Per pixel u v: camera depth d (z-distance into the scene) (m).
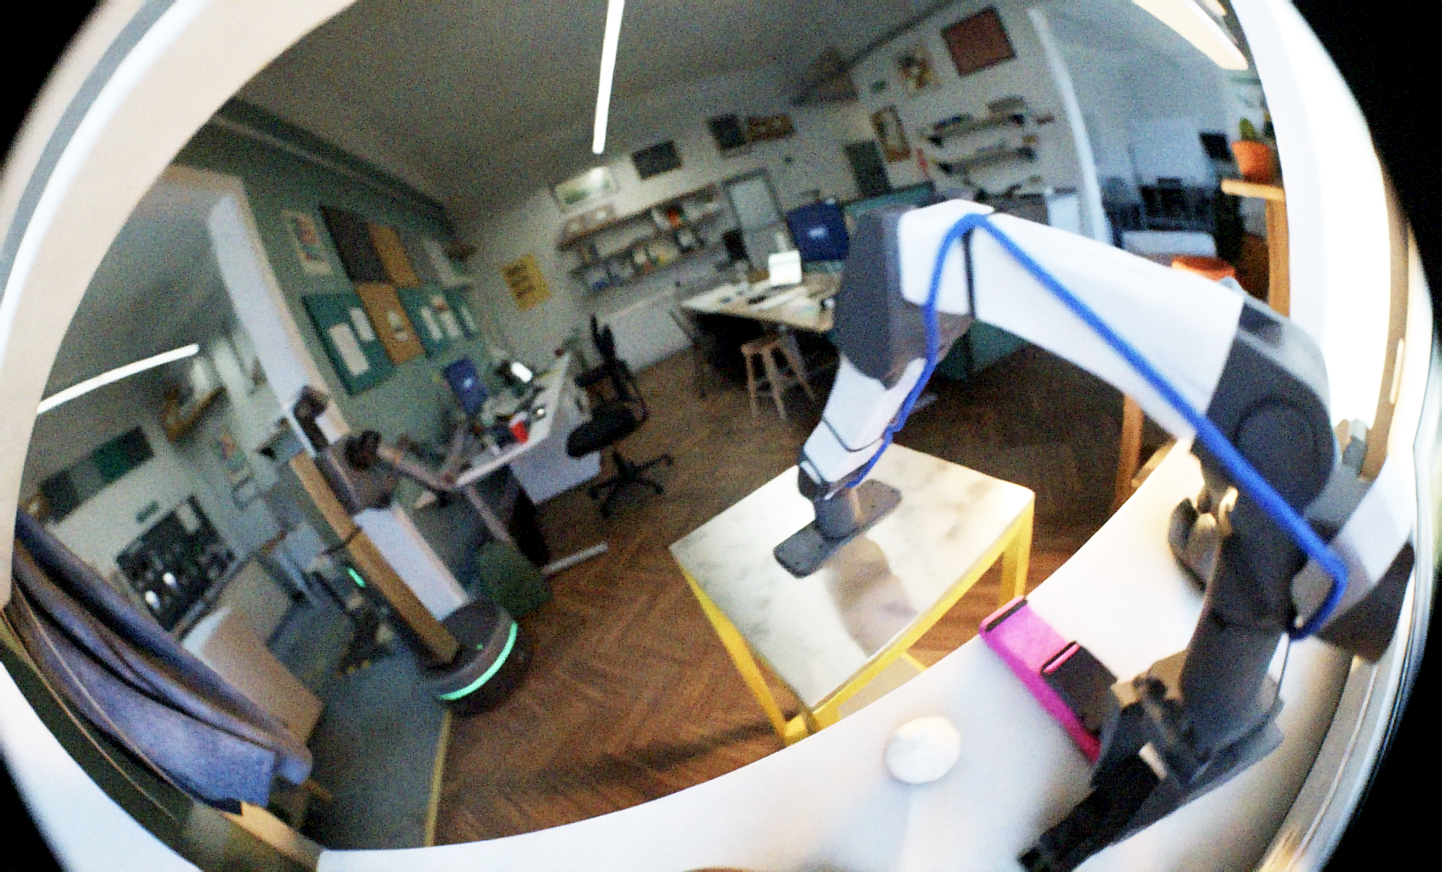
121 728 0.136
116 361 1.772
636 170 5.169
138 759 0.156
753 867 0.256
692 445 3.095
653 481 2.635
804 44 4.101
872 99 3.978
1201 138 3.203
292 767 0.355
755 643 0.481
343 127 2.107
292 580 3.666
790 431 2.714
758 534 0.653
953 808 0.235
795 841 0.265
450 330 3.572
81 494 1.220
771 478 2.337
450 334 3.536
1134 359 0.113
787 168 5.579
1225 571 0.099
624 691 1.464
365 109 2.150
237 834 0.385
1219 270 0.426
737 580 0.585
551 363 4.398
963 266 0.190
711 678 1.390
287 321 1.375
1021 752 0.244
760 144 5.364
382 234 2.614
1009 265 0.166
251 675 1.439
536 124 4.284
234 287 1.191
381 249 2.540
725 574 0.605
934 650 1.139
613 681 1.523
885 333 0.255
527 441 2.039
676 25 3.013
